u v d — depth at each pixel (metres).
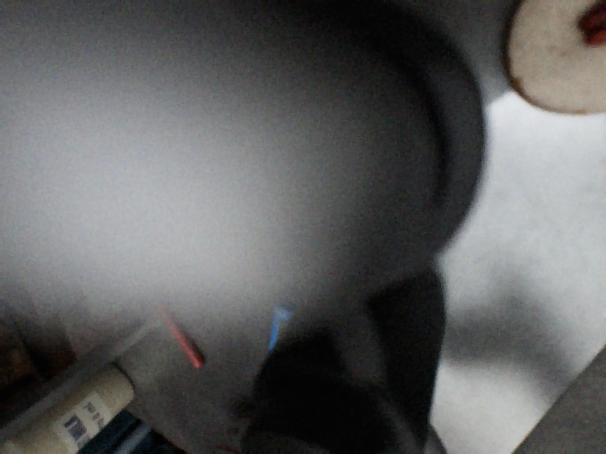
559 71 0.126
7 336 3.470
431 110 0.062
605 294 0.161
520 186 0.158
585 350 0.176
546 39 0.124
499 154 0.157
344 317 0.071
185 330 0.373
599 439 1.047
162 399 0.499
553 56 0.125
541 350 0.188
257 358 0.328
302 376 0.128
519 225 0.166
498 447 0.232
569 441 1.100
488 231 0.174
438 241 0.079
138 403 0.560
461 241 0.183
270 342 0.286
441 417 0.246
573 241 0.157
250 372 0.346
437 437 0.185
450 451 0.256
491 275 0.183
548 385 0.194
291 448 0.106
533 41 0.126
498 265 0.179
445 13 0.144
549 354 0.186
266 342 0.309
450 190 0.073
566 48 0.122
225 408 0.410
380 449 0.087
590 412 1.023
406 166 0.051
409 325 0.146
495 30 0.138
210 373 0.389
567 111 0.132
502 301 0.186
